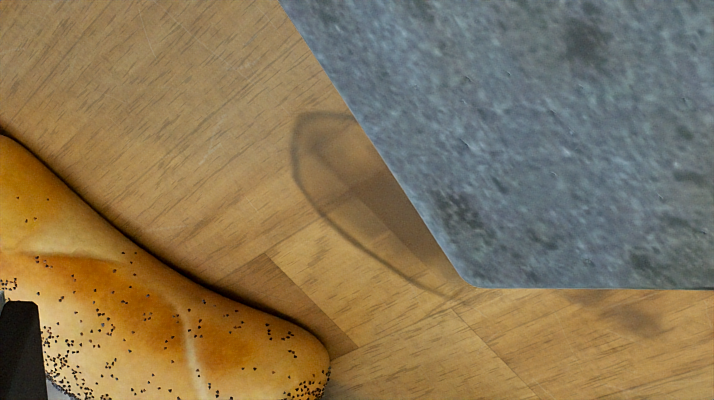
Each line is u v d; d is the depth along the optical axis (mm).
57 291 502
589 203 345
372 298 458
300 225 454
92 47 455
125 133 478
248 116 431
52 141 510
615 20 303
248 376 477
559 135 335
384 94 362
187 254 508
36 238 504
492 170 358
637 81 310
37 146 519
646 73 307
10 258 503
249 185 455
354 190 423
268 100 419
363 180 418
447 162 366
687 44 296
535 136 340
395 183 409
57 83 482
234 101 430
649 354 395
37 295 503
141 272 507
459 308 433
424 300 441
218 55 419
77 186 522
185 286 507
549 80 325
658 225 336
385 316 460
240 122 435
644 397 410
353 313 470
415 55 346
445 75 344
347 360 493
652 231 339
